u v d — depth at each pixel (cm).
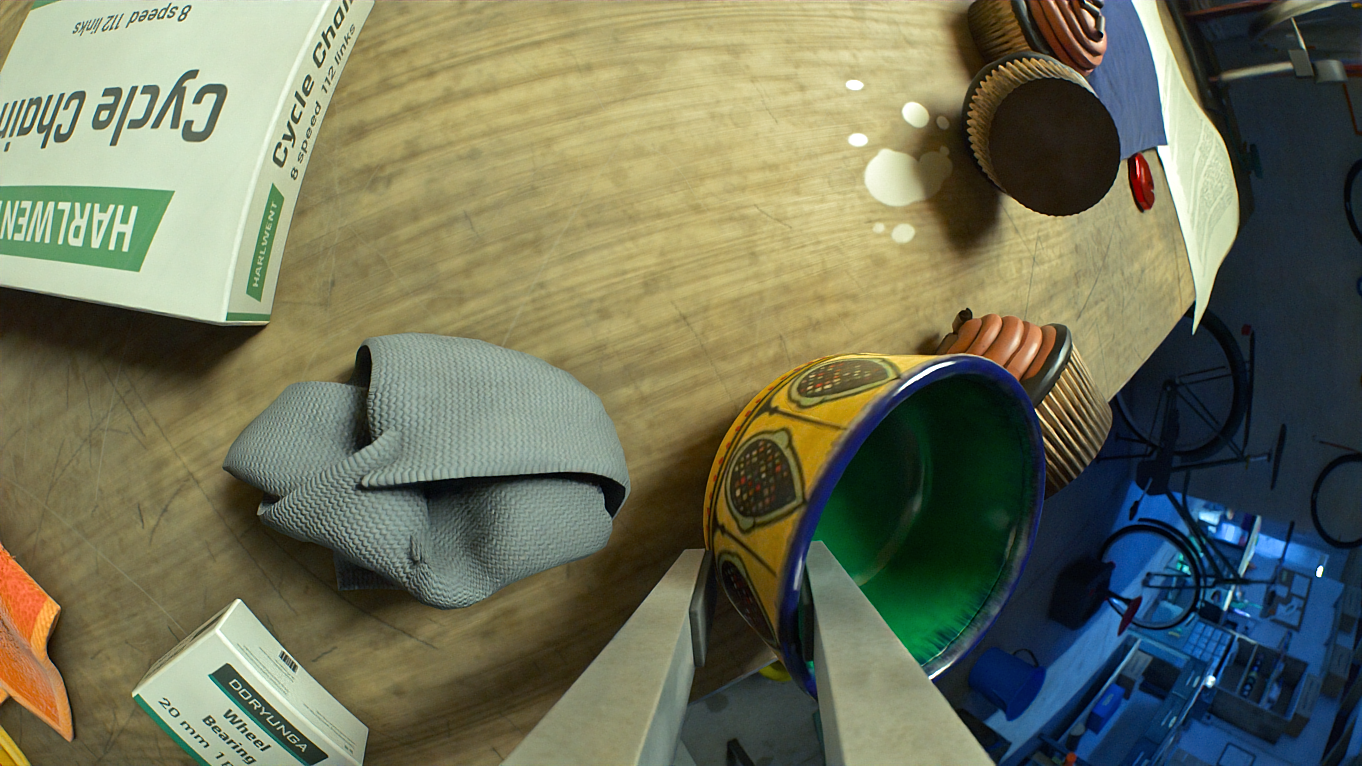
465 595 9.6
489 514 9.9
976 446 13.1
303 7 7.3
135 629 9.6
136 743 9.3
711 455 15.3
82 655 8.5
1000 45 15.8
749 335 15.1
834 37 14.7
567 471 10.2
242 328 10.4
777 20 13.9
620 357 14.0
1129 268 23.9
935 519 14.8
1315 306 80.7
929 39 16.1
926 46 16.1
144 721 9.6
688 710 126.1
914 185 16.5
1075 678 234.3
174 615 10.2
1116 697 225.9
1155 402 181.0
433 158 11.5
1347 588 124.2
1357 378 63.7
